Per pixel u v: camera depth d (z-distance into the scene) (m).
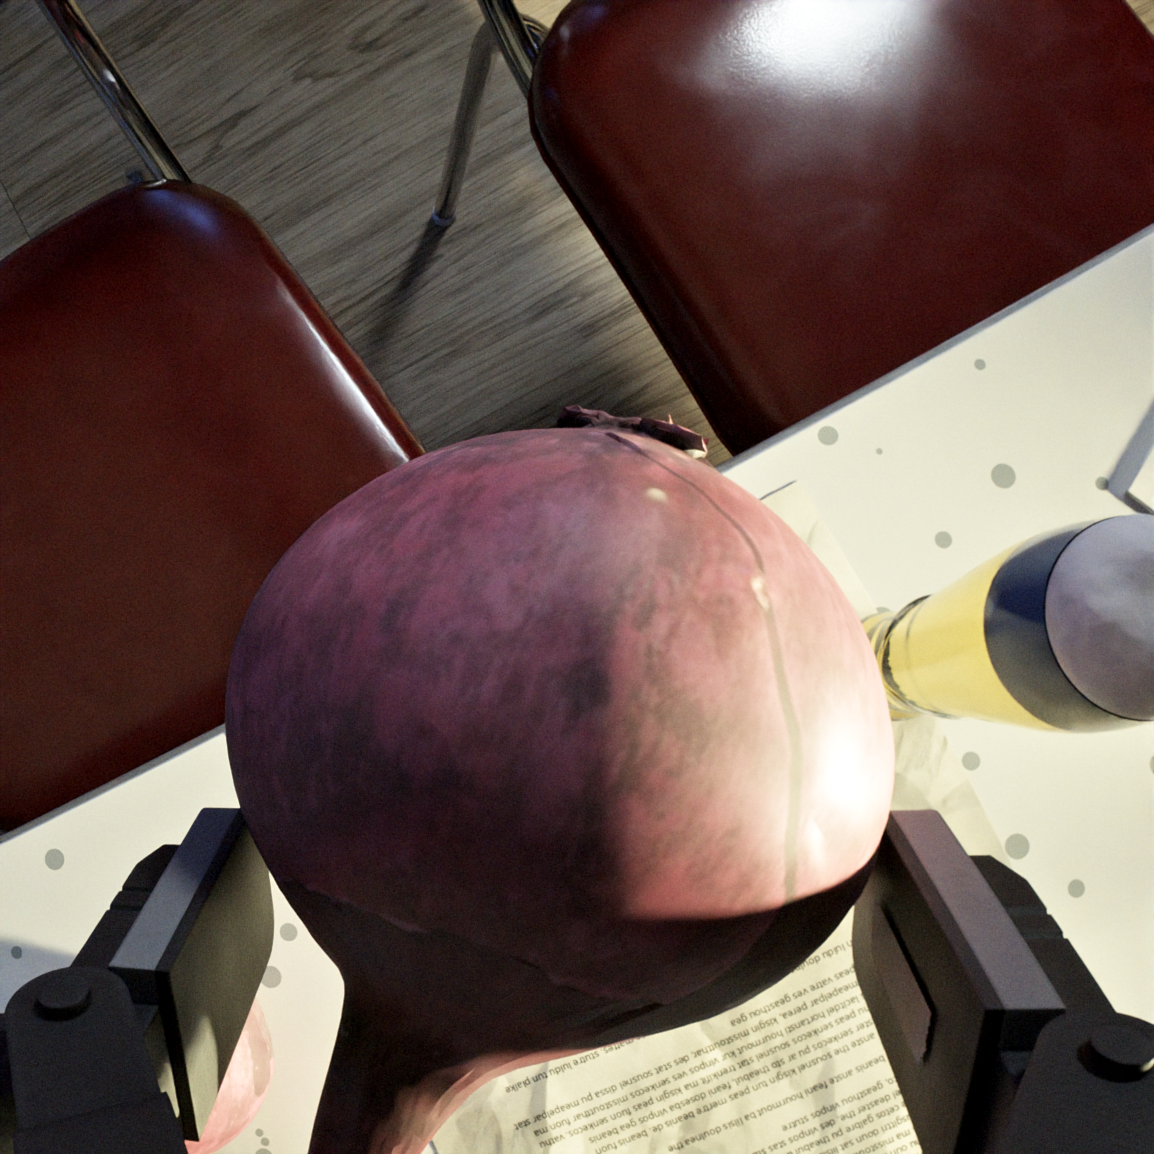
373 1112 0.107
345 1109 0.109
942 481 0.306
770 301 0.564
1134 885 0.272
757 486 0.326
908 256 0.537
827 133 0.558
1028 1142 0.058
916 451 0.310
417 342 1.114
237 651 0.115
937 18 0.539
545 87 0.634
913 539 0.308
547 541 0.090
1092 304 0.293
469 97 0.853
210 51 1.239
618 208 0.611
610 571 0.087
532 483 0.095
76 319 0.711
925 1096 0.084
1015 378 0.300
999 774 0.291
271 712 0.104
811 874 0.085
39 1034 0.091
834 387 0.548
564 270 1.069
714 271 0.579
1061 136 0.509
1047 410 0.296
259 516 0.651
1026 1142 0.058
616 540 0.089
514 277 1.086
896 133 0.543
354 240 1.151
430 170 1.130
